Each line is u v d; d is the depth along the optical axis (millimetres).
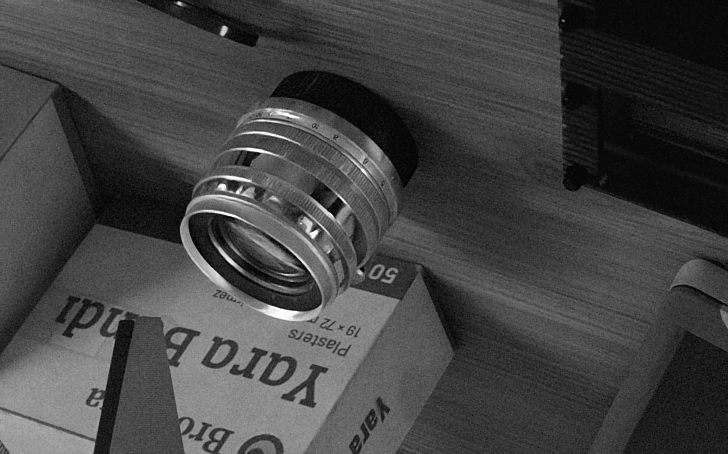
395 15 420
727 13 354
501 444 582
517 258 485
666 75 356
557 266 479
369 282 512
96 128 535
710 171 399
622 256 460
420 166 470
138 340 205
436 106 444
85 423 510
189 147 518
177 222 547
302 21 440
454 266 504
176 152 525
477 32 411
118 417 192
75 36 496
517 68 416
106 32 487
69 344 530
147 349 203
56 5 487
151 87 500
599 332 496
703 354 450
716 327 436
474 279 505
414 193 482
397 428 522
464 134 448
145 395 196
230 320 518
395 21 422
